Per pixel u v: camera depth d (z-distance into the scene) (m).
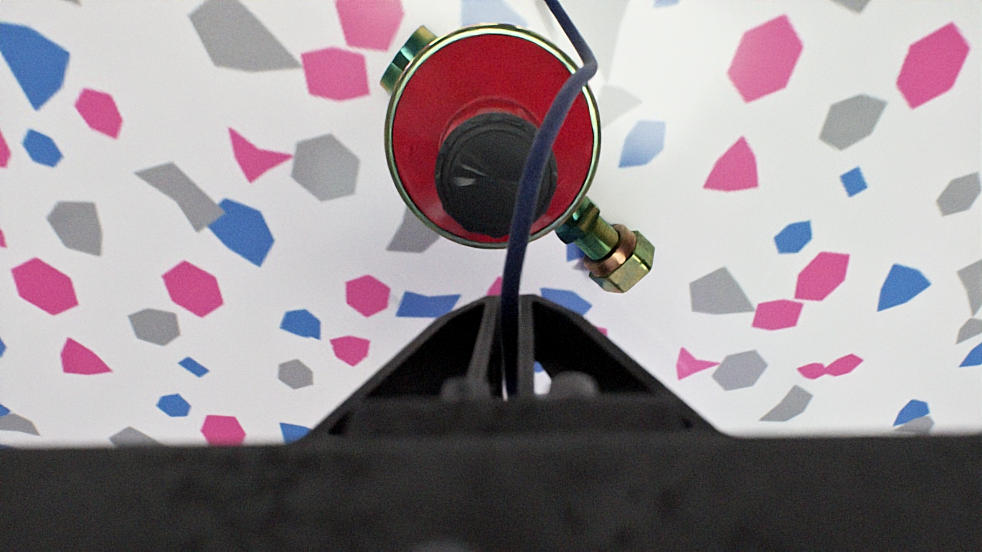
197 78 0.167
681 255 0.208
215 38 0.161
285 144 0.179
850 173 0.192
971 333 0.234
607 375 0.077
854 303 0.223
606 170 0.188
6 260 0.199
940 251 0.211
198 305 0.212
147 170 0.182
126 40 0.161
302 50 0.164
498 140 0.114
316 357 0.228
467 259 0.205
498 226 0.125
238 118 0.174
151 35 0.160
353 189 0.189
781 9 0.162
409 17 0.160
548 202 0.121
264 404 0.242
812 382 0.246
